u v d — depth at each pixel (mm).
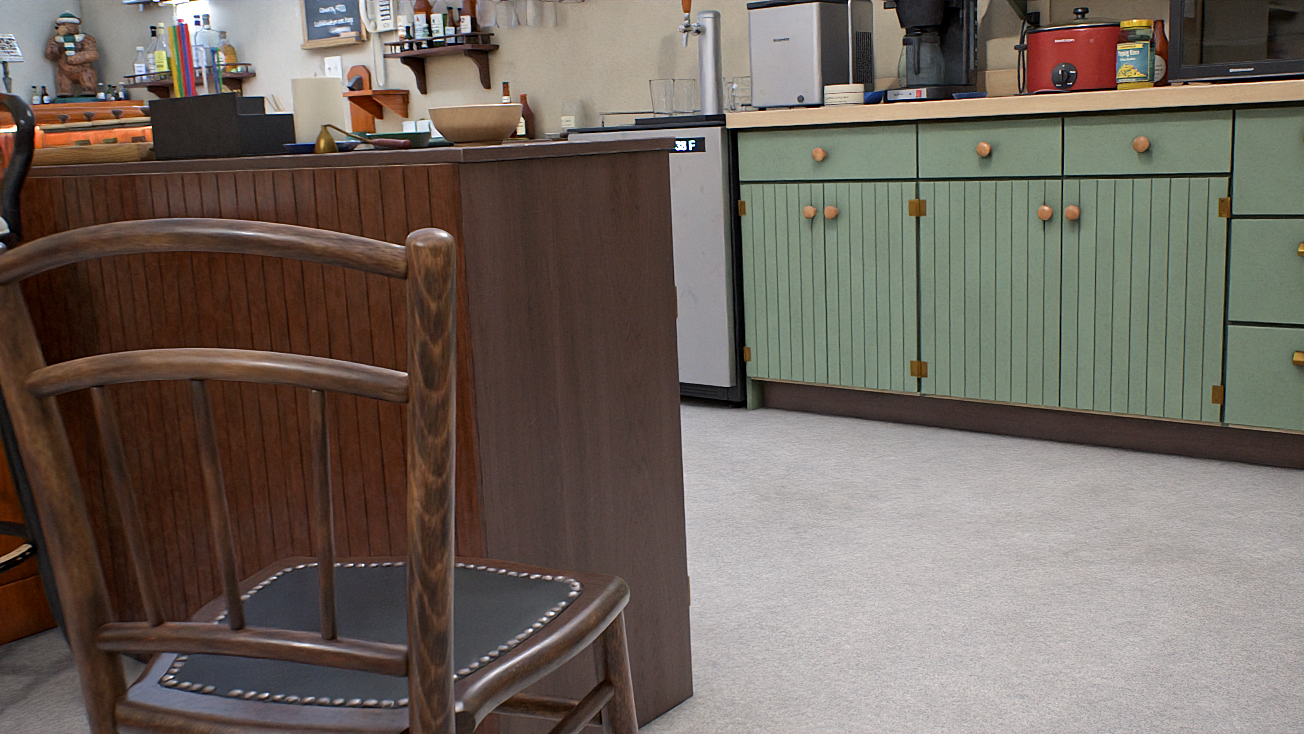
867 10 3783
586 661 1763
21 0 6853
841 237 3606
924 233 3442
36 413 903
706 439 3597
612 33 4759
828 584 2420
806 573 2485
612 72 4792
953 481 3063
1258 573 2367
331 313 1694
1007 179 3289
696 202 3835
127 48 6870
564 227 1658
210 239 796
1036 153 3210
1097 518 2732
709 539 2720
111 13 6910
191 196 1856
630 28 4702
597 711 1124
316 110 1769
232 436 1899
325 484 839
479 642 1015
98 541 2230
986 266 3347
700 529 2791
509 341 1596
